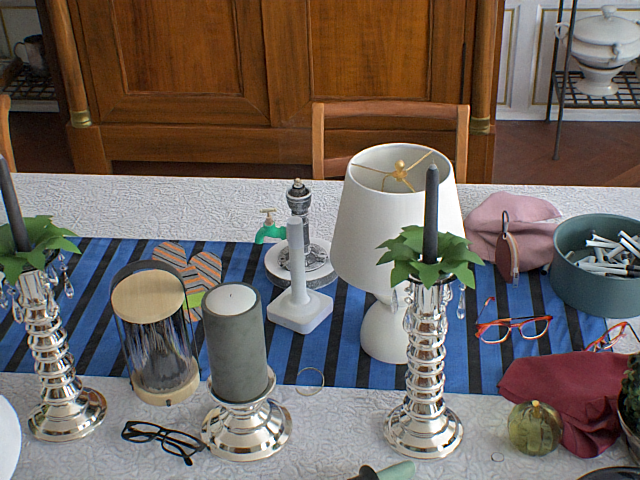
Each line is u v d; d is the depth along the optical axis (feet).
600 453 4.385
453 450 4.426
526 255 5.627
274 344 5.172
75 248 4.138
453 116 6.608
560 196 6.396
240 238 6.107
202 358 5.093
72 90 10.932
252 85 10.757
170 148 11.307
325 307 5.319
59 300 5.592
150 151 11.363
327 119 10.854
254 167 11.861
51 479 4.402
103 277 5.779
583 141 12.143
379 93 10.638
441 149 10.912
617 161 11.659
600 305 5.221
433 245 3.888
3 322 5.429
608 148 11.956
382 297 4.852
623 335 4.995
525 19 11.971
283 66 10.528
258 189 6.622
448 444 4.430
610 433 4.499
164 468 4.433
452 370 4.940
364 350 5.102
